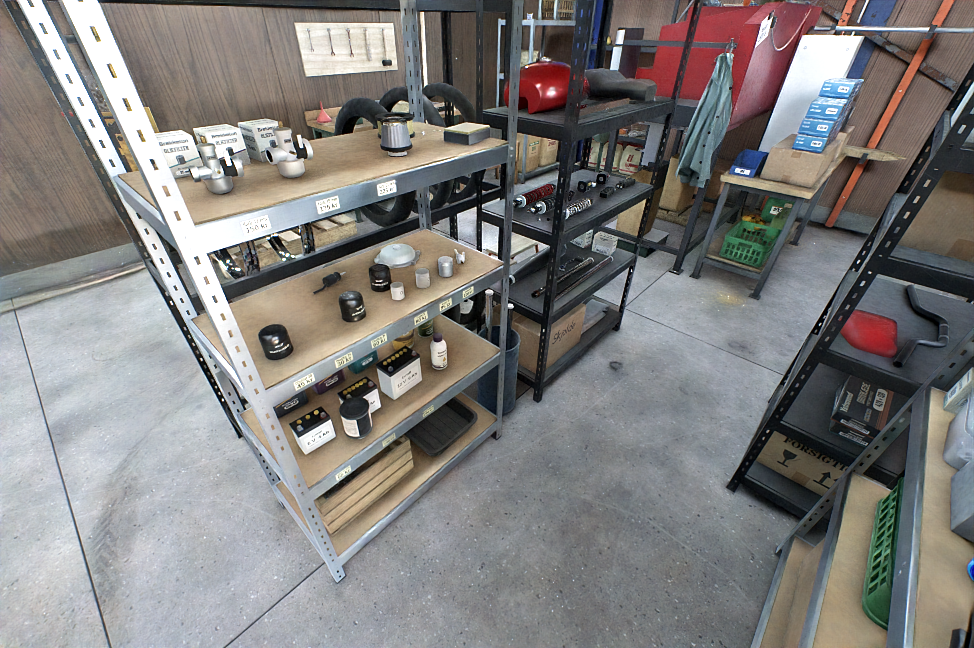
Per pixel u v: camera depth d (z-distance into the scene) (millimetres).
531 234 1719
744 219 3509
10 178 2743
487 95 5502
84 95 847
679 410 2154
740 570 1524
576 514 1693
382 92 4405
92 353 2485
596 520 1673
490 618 1395
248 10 3298
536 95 1505
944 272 1051
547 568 1525
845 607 974
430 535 1619
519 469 1862
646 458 1914
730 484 1774
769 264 2889
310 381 1017
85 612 1400
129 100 578
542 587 1473
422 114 1426
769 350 2557
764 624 1281
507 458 1908
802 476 1653
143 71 3000
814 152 2543
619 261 2321
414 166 996
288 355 1034
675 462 1898
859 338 1312
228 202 787
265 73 3557
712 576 1507
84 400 2178
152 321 2753
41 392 2222
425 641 1342
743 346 2587
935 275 1065
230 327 815
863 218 3983
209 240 726
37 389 2250
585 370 2397
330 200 861
